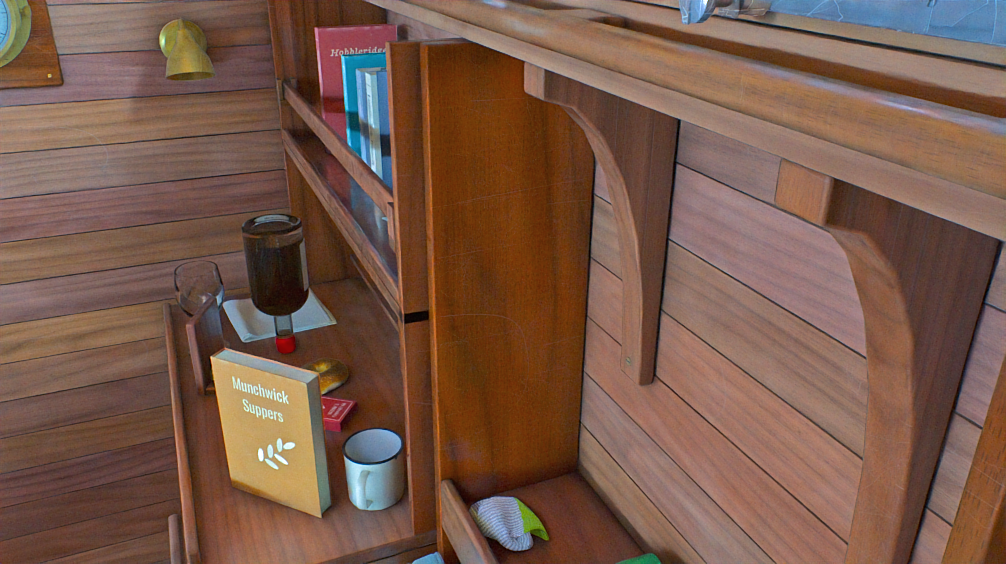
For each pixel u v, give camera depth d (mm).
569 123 929
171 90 1596
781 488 741
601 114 754
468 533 970
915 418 538
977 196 336
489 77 867
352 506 1165
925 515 593
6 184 1543
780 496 744
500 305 988
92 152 1582
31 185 1561
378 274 1054
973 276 503
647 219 823
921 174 359
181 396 1380
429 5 762
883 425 566
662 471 935
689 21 412
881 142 306
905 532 590
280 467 1136
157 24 1541
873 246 456
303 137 1713
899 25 350
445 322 966
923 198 360
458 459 1056
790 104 346
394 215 927
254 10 1600
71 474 1819
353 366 1524
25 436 1744
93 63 1523
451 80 851
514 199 938
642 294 860
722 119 480
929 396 534
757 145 456
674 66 419
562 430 1111
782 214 682
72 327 1696
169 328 1592
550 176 946
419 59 854
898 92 363
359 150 1472
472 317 979
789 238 679
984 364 528
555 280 1007
